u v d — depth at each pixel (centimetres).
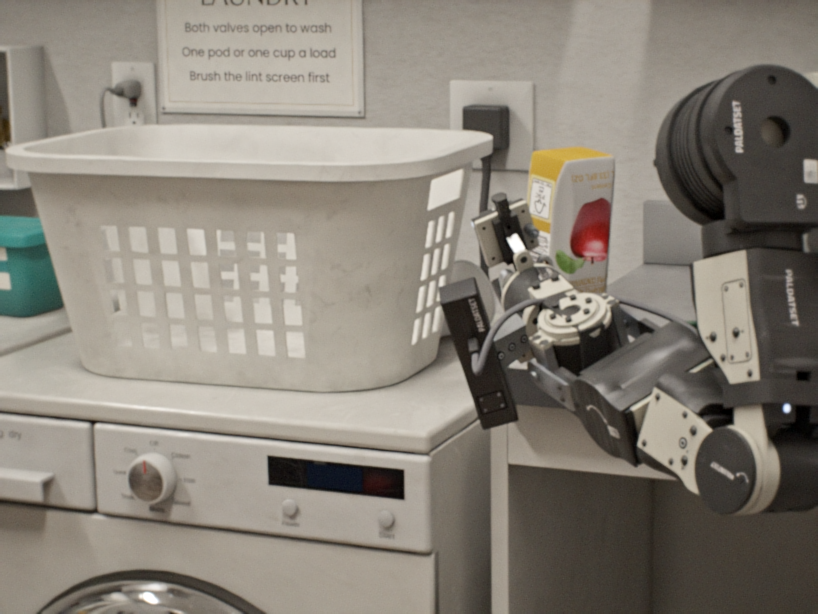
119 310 237.9
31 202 267.2
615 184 231.9
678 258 228.5
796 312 119.1
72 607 189.5
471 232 240.9
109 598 187.4
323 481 179.0
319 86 245.1
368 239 184.0
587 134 232.1
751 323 117.9
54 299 235.7
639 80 228.2
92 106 260.1
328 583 181.6
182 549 187.6
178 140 221.2
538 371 135.3
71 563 193.5
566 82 231.9
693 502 234.2
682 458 121.5
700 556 235.2
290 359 190.0
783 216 118.3
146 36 254.5
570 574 203.6
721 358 119.9
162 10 252.3
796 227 119.4
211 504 184.7
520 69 234.0
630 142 230.1
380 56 241.3
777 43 220.6
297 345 211.7
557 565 198.9
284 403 186.2
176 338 216.5
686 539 235.5
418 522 175.9
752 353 117.7
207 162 183.3
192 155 221.0
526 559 188.7
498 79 235.4
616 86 229.5
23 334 222.1
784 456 117.6
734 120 118.4
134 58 255.9
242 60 248.9
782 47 220.5
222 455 183.1
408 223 186.1
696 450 120.7
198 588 186.7
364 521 178.2
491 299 216.4
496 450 181.3
